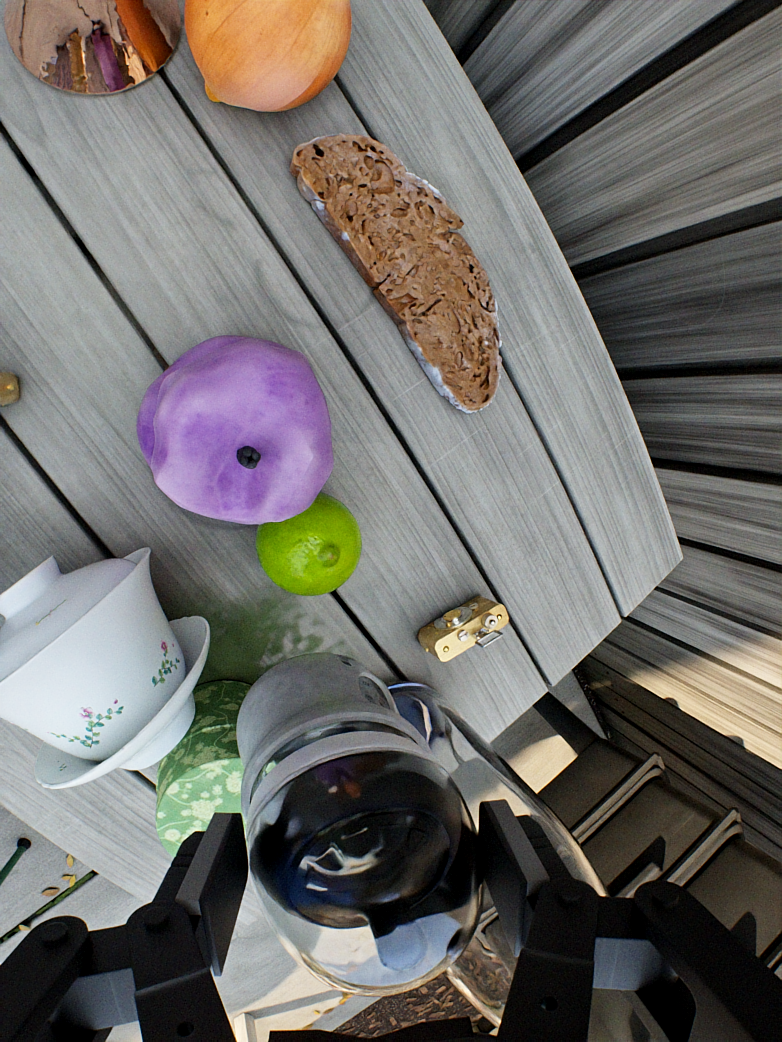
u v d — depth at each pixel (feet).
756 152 0.775
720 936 0.229
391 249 0.843
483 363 0.970
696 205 0.963
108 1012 0.227
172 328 0.784
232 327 0.821
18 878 2.583
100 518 0.810
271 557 0.780
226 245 0.782
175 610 0.894
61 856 2.668
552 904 0.276
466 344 0.943
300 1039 0.192
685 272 1.107
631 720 3.707
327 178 0.767
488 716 1.224
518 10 0.916
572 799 2.383
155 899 0.295
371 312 0.903
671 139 0.895
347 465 0.954
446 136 0.865
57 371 0.729
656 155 0.951
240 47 0.545
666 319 1.262
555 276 1.023
